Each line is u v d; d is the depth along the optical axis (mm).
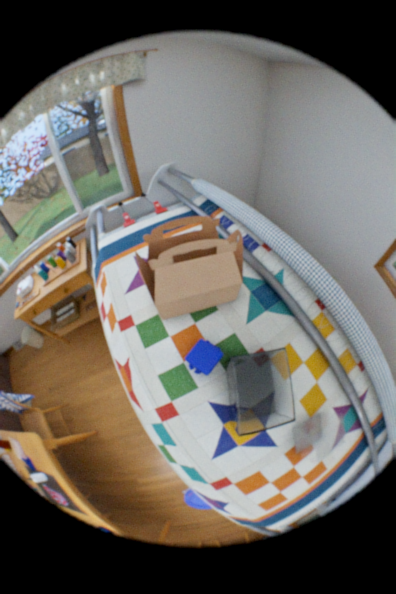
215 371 375
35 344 1187
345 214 868
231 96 612
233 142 1046
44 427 491
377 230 633
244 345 408
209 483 192
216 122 827
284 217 1541
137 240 648
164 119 680
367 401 221
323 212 1071
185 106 632
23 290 754
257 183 1589
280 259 516
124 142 704
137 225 711
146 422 356
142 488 549
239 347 406
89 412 978
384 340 759
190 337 427
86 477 472
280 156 1102
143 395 349
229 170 1303
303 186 1109
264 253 548
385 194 411
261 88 524
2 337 952
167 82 396
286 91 433
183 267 330
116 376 1204
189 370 379
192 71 335
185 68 296
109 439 852
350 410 241
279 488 141
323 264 1340
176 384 360
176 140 868
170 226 337
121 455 769
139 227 700
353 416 223
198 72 351
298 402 305
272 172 1320
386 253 612
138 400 377
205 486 197
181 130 807
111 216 989
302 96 378
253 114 809
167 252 287
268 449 241
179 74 346
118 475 610
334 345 361
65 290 883
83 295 1439
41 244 901
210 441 273
